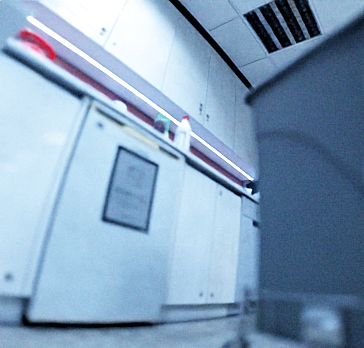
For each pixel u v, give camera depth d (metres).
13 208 0.681
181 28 2.101
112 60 1.524
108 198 0.930
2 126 0.688
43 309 0.672
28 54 0.755
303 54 0.650
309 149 0.580
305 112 0.612
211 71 2.365
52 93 0.832
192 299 1.203
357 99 0.488
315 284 0.462
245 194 1.797
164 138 1.220
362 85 0.484
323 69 0.590
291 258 0.536
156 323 1.060
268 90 0.774
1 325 0.600
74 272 0.777
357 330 0.361
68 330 0.712
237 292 1.529
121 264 0.922
